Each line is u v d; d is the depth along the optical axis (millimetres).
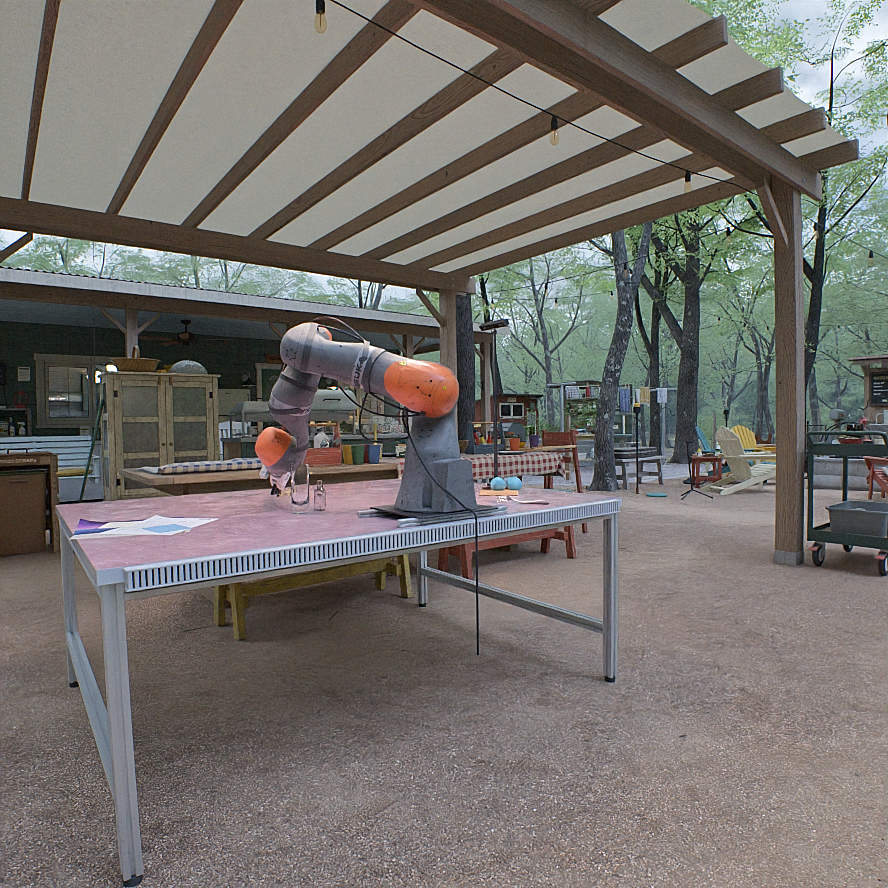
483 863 1277
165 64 2896
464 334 7696
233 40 2728
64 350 8333
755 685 2127
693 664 2340
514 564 4133
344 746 1781
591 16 2403
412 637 2725
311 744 1793
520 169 4231
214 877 1233
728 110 3152
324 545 1426
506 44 2347
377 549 1518
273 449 1938
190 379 5359
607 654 2212
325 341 1764
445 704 2053
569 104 3299
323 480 3493
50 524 5033
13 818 1406
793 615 2882
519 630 2794
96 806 1469
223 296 6956
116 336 8759
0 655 2486
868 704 1935
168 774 1624
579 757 1698
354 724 1917
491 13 2292
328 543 1429
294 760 1703
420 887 1208
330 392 6275
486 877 1234
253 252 5312
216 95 3181
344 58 2823
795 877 1190
